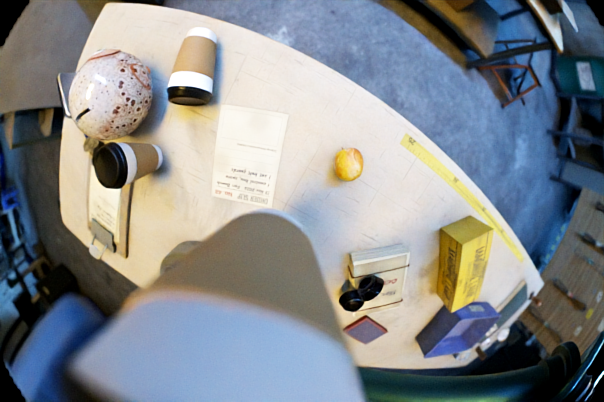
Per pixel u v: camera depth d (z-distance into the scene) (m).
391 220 0.324
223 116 0.258
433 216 0.325
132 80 0.163
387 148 0.283
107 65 0.127
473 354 0.606
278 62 0.237
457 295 0.310
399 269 0.320
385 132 0.275
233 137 0.270
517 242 0.368
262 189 0.298
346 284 0.369
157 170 0.281
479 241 0.267
